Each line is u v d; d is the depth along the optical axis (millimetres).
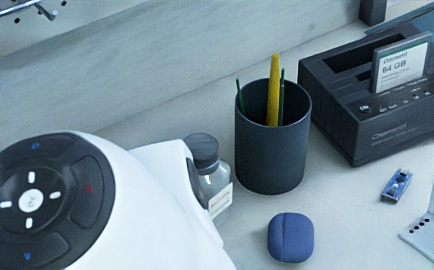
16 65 1183
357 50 1306
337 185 1240
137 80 1297
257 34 1370
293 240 1151
